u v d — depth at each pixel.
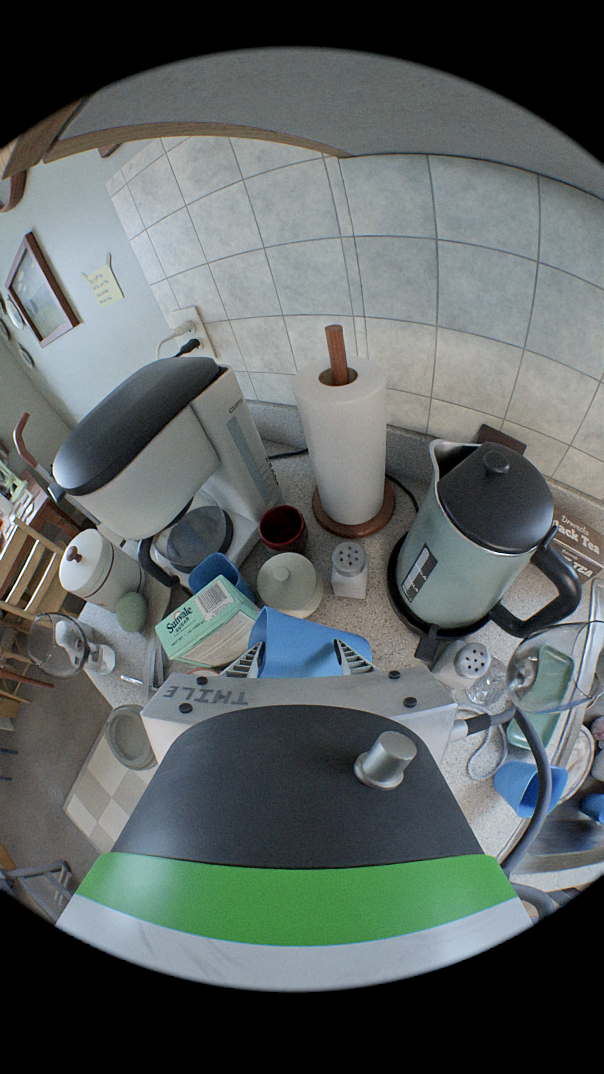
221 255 0.292
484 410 0.314
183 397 0.260
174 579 0.396
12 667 1.341
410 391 0.361
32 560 0.894
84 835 0.663
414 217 0.162
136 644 0.428
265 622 0.248
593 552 0.261
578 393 0.203
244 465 0.378
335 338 0.247
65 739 1.075
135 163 0.142
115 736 0.252
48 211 0.208
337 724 0.061
